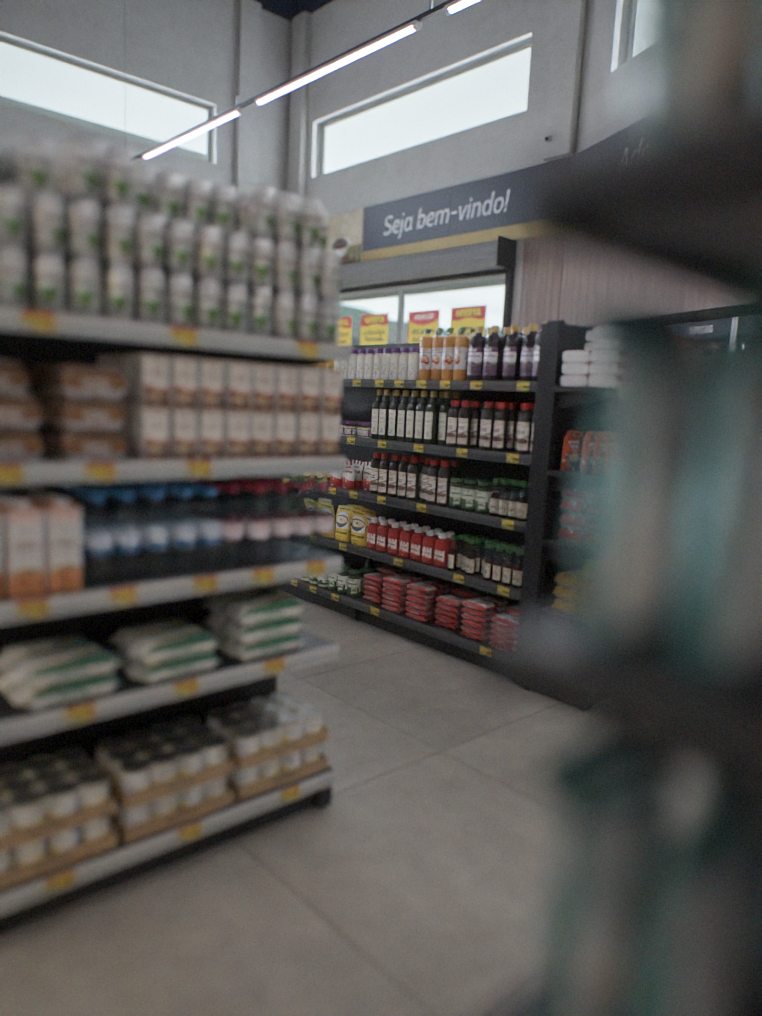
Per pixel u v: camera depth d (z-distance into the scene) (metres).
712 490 0.380
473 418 3.600
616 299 7.518
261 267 1.864
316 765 2.203
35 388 1.731
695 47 0.390
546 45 8.511
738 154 0.339
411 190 10.246
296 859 1.999
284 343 1.912
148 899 1.814
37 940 1.662
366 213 10.884
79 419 1.610
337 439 2.094
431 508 3.719
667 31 0.391
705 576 0.386
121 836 1.833
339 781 2.419
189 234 1.726
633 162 0.377
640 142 0.373
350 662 3.525
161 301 1.699
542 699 3.186
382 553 4.020
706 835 0.405
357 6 10.825
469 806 2.306
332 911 1.803
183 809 1.914
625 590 0.431
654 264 0.524
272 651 2.050
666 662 0.423
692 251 0.538
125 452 1.794
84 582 1.734
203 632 1.919
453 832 2.161
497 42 9.017
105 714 1.726
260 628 2.013
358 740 2.718
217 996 1.532
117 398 1.806
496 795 2.379
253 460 1.899
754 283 0.636
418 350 3.823
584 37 8.149
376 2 10.527
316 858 2.008
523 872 1.990
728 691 0.383
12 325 1.480
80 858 1.744
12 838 1.631
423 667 3.505
